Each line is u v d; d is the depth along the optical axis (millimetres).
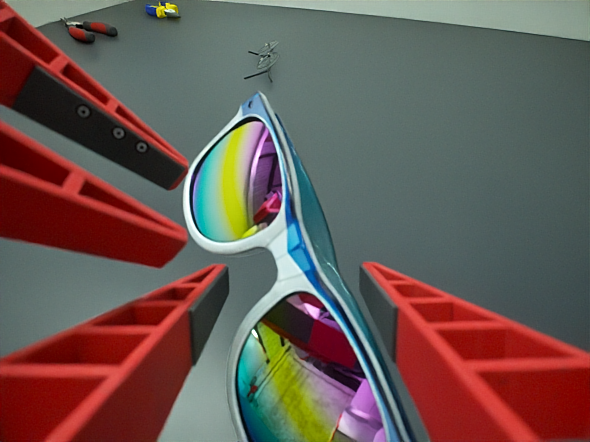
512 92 428
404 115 391
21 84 82
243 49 582
